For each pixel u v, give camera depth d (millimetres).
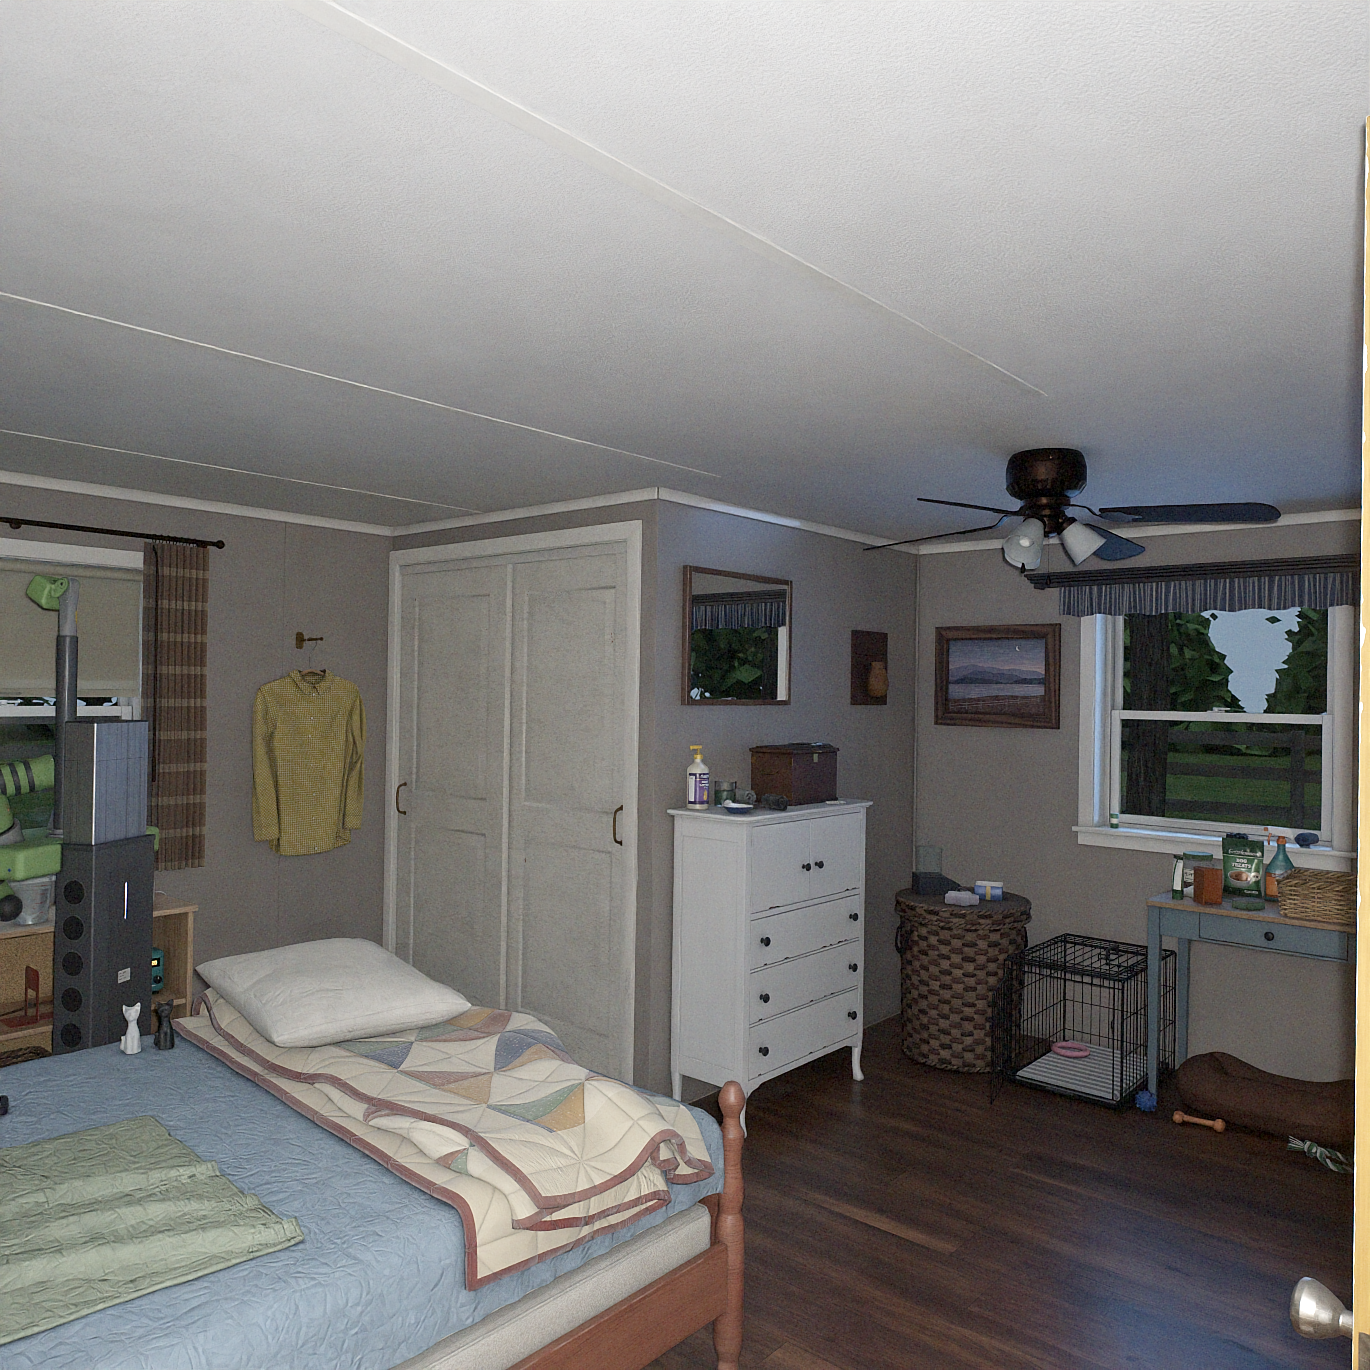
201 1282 1575
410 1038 2484
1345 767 3936
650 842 3719
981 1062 4226
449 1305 1741
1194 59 1188
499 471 3507
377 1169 1948
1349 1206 3164
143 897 3050
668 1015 3788
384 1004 2452
